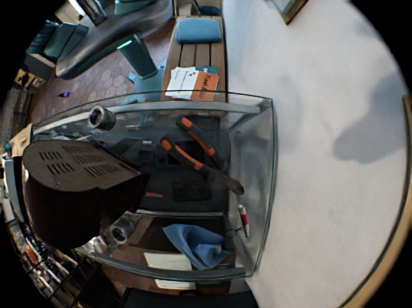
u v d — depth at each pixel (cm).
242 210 25.9
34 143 5.9
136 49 52.6
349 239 7.6
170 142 22.6
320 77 12.9
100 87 106.6
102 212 12.1
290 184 23.2
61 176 7.6
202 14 69.5
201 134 23.4
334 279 6.7
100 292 86.2
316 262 11.8
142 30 22.7
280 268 20.4
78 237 8.4
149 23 21.4
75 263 69.6
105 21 15.6
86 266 96.2
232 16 50.4
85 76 101.8
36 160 5.2
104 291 92.8
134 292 24.4
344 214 9.8
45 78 74.6
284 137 25.5
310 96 16.3
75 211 7.9
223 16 75.0
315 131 16.4
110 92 108.7
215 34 67.4
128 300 20.0
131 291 24.4
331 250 10.0
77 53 16.3
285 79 22.3
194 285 50.2
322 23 6.6
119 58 105.8
